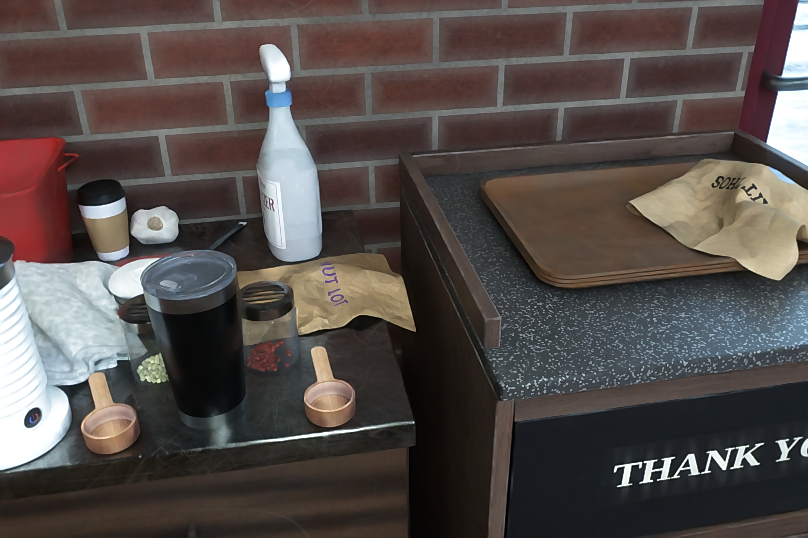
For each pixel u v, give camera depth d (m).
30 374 0.684
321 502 0.786
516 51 1.122
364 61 1.088
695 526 0.883
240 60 1.055
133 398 0.773
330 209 1.193
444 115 1.151
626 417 0.772
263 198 1.011
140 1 0.993
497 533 0.817
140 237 1.067
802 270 0.890
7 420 0.677
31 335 0.688
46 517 0.729
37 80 1.017
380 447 0.744
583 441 0.777
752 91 1.267
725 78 1.208
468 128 1.169
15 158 1.008
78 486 0.699
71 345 0.776
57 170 0.962
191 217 1.156
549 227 0.970
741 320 0.794
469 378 0.829
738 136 1.230
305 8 1.037
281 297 0.782
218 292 0.658
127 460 0.695
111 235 1.019
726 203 0.945
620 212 1.008
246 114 1.094
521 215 1.004
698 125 1.241
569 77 1.158
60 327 0.791
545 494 0.806
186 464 0.709
